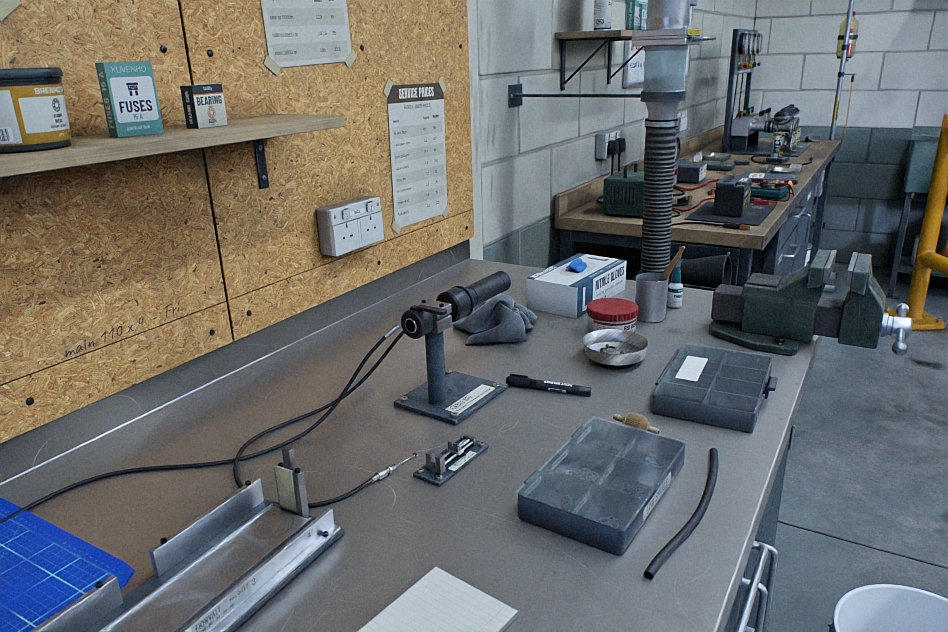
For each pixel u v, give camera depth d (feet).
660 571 2.375
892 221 14.989
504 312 4.271
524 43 6.478
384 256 4.956
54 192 2.939
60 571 2.445
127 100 2.845
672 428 3.267
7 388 2.898
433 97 5.160
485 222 6.366
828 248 15.792
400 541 2.560
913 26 13.760
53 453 3.163
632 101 9.247
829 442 8.673
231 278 3.814
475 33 5.737
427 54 5.024
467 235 5.895
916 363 10.731
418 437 3.255
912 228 14.843
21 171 2.357
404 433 3.293
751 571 4.070
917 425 8.997
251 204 3.854
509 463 3.027
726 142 11.582
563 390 3.615
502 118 6.342
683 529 2.527
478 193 6.177
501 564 2.429
